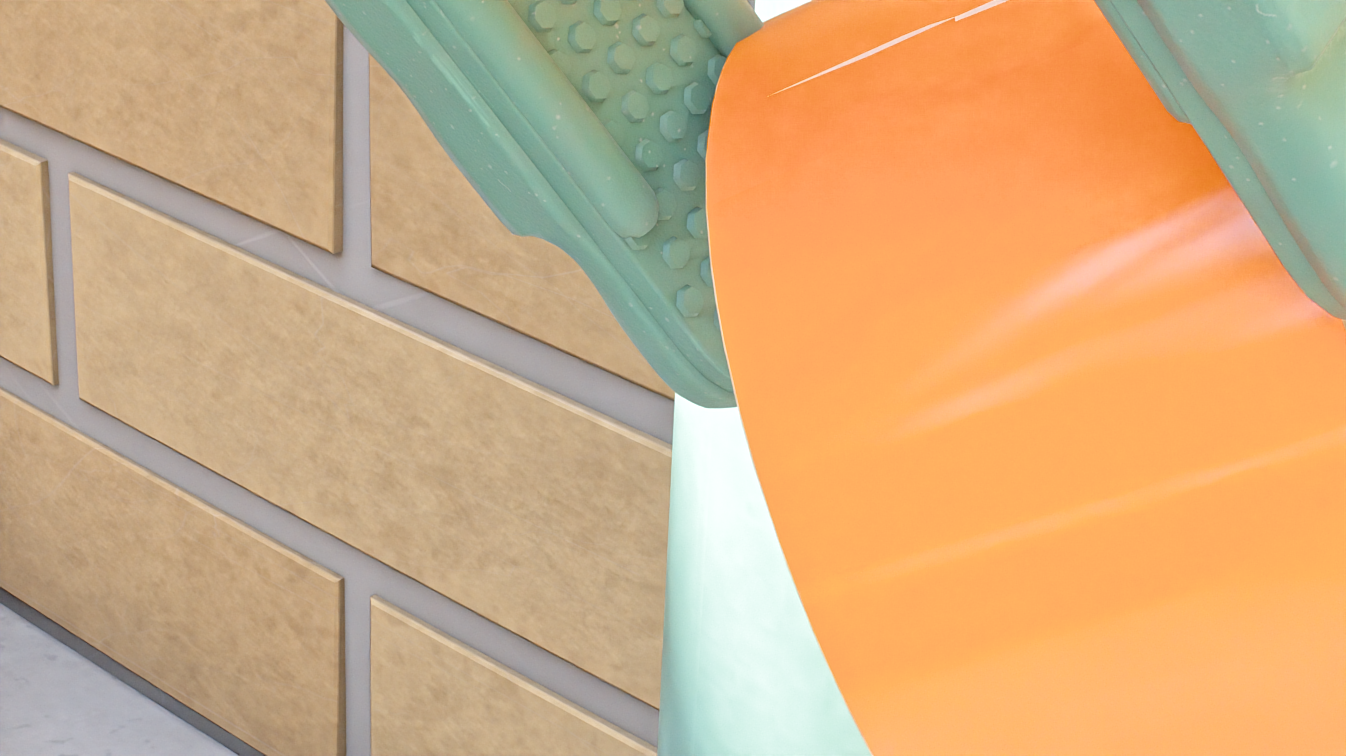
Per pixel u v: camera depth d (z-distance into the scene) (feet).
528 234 0.869
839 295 0.761
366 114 2.033
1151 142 0.725
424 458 2.096
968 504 0.739
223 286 2.203
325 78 2.037
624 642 2.006
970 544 0.740
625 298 0.863
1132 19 0.645
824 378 0.758
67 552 2.486
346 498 2.178
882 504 0.749
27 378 2.460
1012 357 0.733
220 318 2.219
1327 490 0.703
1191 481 0.715
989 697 0.750
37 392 2.456
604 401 1.953
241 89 2.107
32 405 2.466
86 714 2.409
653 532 1.949
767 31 0.861
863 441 0.751
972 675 0.749
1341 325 0.695
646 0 0.857
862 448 0.751
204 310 2.230
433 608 2.159
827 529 0.756
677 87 0.862
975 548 0.740
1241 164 0.659
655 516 1.942
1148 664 0.734
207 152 2.158
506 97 0.823
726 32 0.868
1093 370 0.723
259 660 2.327
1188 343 0.712
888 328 0.752
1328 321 0.696
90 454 2.415
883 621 0.753
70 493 2.455
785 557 0.762
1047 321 0.730
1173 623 0.727
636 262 0.848
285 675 2.307
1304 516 0.707
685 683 1.410
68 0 2.227
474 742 2.162
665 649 1.446
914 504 0.745
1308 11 0.619
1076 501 0.727
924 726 0.759
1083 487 0.726
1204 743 0.742
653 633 1.982
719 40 0.870
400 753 2.233
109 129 2.238
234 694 2.366
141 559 2.406
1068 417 0.726
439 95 0.839
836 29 0.826
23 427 2.478
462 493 2.078
